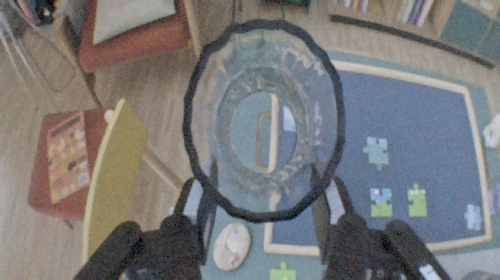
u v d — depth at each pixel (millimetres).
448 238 492
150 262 95
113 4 1108
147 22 1155
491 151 565
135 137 631
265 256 519
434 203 526
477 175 539
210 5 1788
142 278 96
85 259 443
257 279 504
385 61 680
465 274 446
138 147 649
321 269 504
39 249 1209
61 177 954
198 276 73
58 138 1015
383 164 570
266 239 515
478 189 524
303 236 525
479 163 546
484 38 1334
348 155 582
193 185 124
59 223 1270
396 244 84
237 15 1740
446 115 608
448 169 553
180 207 118
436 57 1593
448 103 621
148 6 1103
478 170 543
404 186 547
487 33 1291
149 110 1505
